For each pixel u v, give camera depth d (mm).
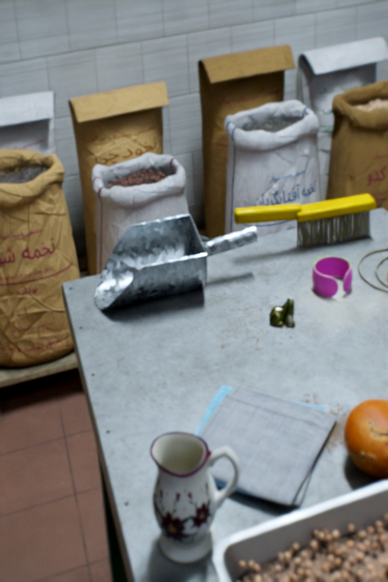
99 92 3021
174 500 802
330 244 1427
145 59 3033
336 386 1068
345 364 1109
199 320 1243
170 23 3015
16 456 2376
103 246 2575
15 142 2674
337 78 2973
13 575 1986
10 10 2825
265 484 896
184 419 1035
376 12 3260
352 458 906
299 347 1155
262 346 1165
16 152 2572
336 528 819
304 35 3198
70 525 2116
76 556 2021
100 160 2779
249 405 1024
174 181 2514
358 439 898
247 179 2604
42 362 2547
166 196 2511
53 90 2966
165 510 809
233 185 2662
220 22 3074
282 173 2596
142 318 1263
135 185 2612
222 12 3063
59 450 2383
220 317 1245
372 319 1202
